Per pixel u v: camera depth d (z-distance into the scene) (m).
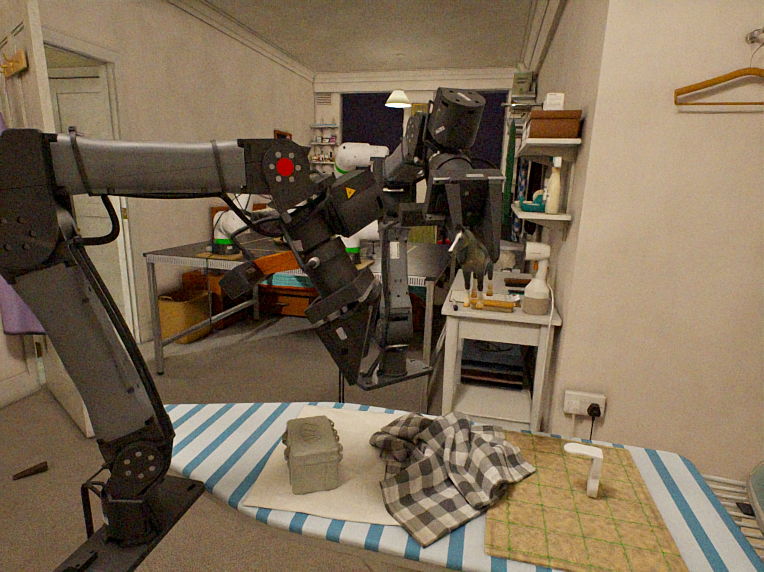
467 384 2.446
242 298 4.202
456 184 0.567
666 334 1.667
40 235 0.404
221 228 2.604
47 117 1.879
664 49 1.476
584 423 1.817
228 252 2.697
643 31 1.480
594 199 1.627
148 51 3.331
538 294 1.879
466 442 0.674
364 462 0.691
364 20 4.111
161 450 0.501
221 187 0.464
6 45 2.147
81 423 2.257
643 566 0.512
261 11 3.964
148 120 3.388
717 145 1.498
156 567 1.511
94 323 0.458
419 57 5.275
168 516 0.557
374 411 0.847
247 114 4.706
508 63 5.420
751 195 1.505
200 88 3.939
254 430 0.772
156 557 1.551
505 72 5.607
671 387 1.703
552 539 0.548
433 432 0.678
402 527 0.565
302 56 5.381
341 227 0.560
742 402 1.653
